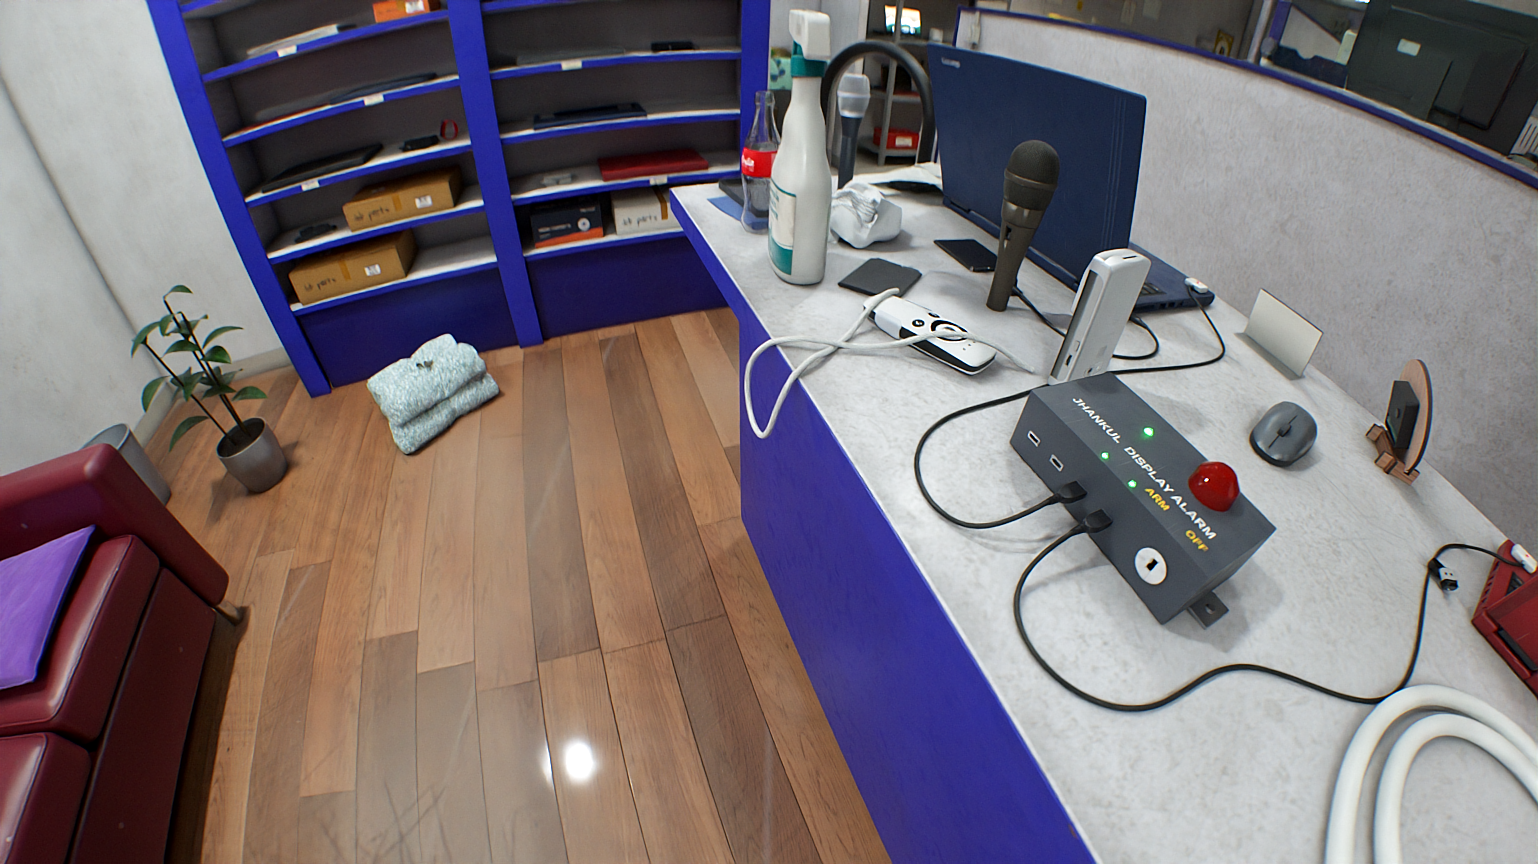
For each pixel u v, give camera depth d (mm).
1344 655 251
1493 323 696
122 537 665
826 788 886
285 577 1096
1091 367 422
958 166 710
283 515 1238
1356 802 172
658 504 1369
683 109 1646
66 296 1013
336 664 958
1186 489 290
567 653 1055
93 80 831
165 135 1063
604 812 829
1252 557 315
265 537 1175
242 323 1584
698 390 1718
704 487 1420
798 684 1039
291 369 1758
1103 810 205
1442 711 208
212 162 1023
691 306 2056
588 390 1699
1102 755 225
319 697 895
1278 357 530
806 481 757
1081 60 1664
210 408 1565
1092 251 542
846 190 682
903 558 323
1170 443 322
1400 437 371
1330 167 995
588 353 1853
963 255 641
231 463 1175
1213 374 493
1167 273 652
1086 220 527
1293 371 513
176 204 1209
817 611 841
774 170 521
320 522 1236
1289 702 233
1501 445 716
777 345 475
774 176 520
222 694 844
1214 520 272
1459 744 189
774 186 520
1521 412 662
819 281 571
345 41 1129
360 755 828
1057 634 277
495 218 1533
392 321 1623
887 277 576
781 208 514
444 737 888
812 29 399
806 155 478
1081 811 205
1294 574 302
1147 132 1525
